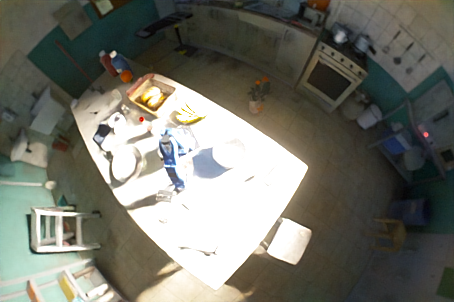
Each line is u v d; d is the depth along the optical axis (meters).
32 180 1.083
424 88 0.549
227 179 0.676
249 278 1.067
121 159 0.718
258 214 0.616
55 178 1.457
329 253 1.074
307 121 1.607
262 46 1.498
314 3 0.783
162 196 0.488
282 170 0.675
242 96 1.747
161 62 2.096
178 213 0.629
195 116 0.745
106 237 1.203
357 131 1.544
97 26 1.205
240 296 0.994
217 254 0.559
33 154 1.209
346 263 0.992
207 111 0.805
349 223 1.161
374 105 1.266
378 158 1.389
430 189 0.652
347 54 0.904
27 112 0.903
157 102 0.784
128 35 1.762
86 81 1.654
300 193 1.333
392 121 1.202
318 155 1.457
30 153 1.146
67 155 1.589
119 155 0.715
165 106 0.759
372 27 0.671
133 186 0.675
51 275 0.519
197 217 0.621
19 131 0.829
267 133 1.566
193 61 2.039
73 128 1.766
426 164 0.837
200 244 0.577
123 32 1.643
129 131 0.788
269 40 1.361
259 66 1.892
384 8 0.416
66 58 1.114
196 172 0.692
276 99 1.723
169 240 0.584
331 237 1.137
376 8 0.482
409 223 0.720
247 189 0.657
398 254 0.592
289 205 1.301
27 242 0.502
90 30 1.159
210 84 1.836
